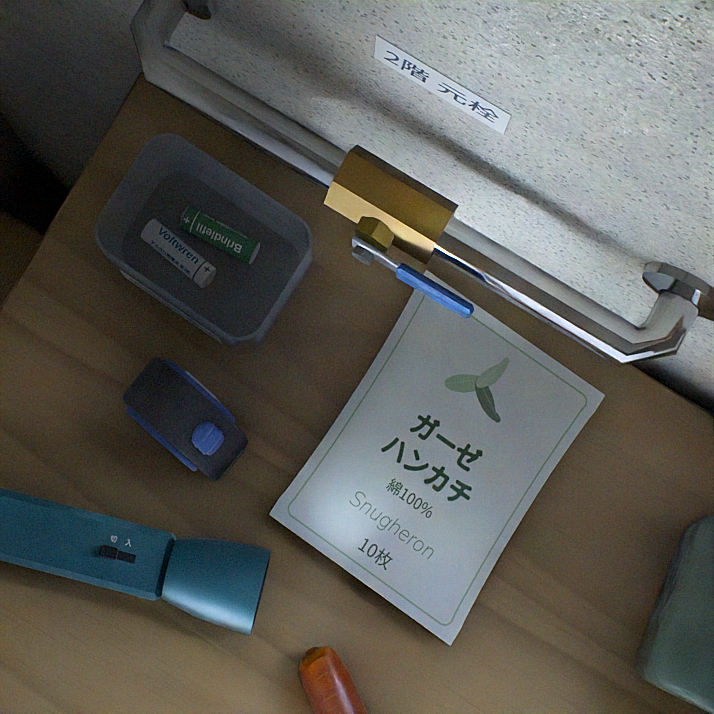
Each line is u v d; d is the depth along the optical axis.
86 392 0.883
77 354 0.886
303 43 0.726
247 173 0.903
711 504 0.881
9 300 0.890
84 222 0.897
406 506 0.857
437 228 0.722
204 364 0.887
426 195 0.726
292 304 0.893
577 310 0.722
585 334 0.724
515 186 0.742
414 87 0.693
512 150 0.696
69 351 0.886
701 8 0.473
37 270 0.892
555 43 0.559
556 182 0.702
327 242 0.898
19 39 1.084
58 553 0.838
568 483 0.881
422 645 0.867
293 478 0.878
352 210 0.732
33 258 0.893
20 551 0.838
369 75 0.714
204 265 0.877
